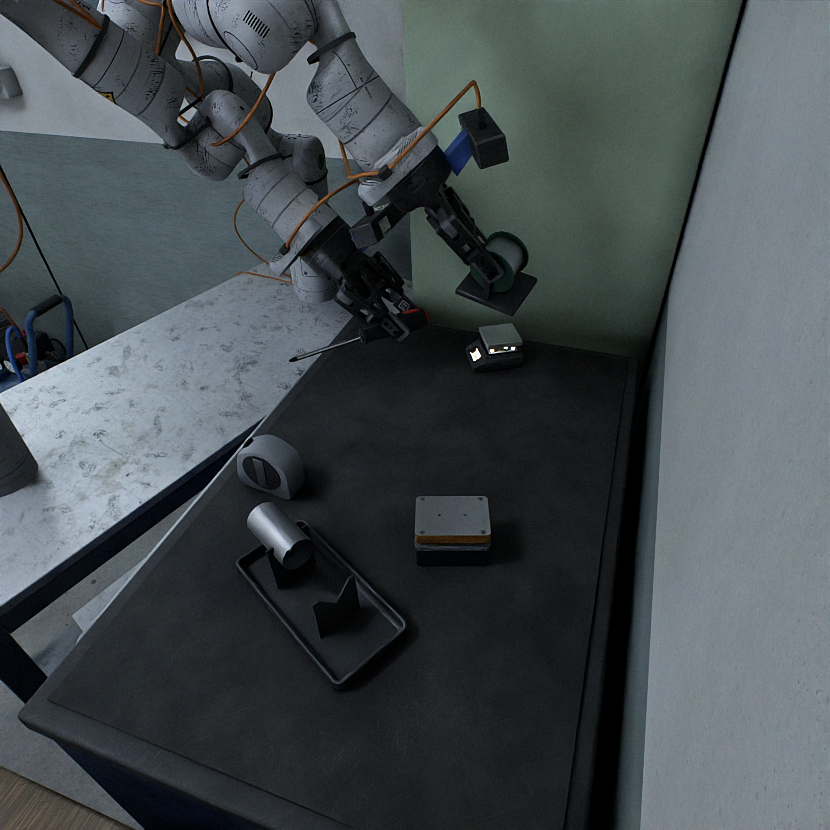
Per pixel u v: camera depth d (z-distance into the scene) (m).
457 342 0.891
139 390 1.052
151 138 1.531
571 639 0.517
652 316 0.887
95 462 0.911
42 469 0.902
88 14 0.572
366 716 0.471
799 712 0.176
